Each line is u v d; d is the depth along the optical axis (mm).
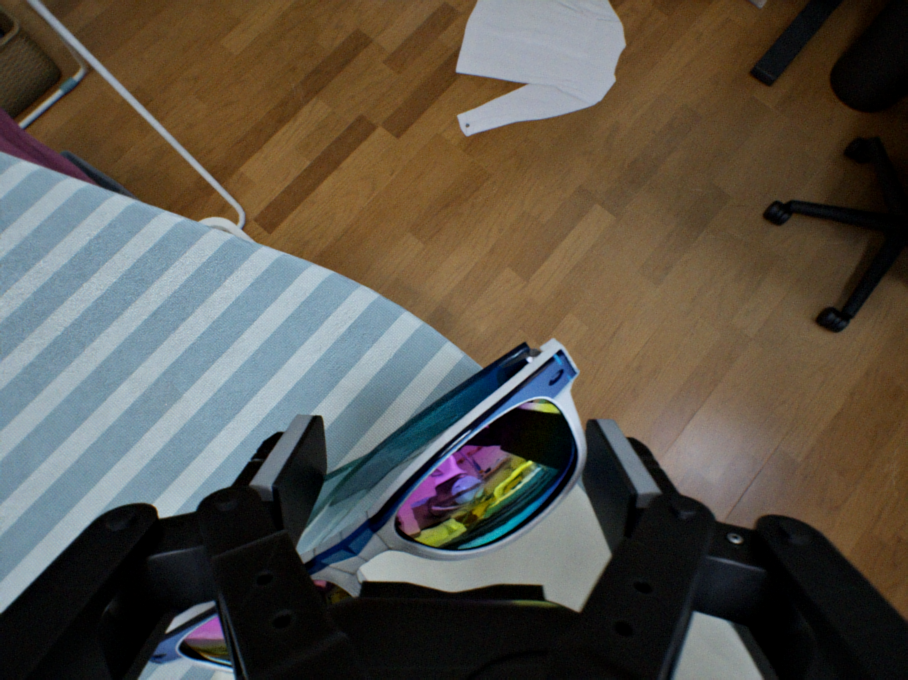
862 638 71
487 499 129
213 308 315
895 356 1231
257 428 301
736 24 1419
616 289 1260
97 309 315
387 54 1392
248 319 314
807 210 1217
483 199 1307
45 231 325
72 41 921
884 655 69
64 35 912
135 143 1332
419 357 310
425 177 1318
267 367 308
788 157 1337
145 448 298
